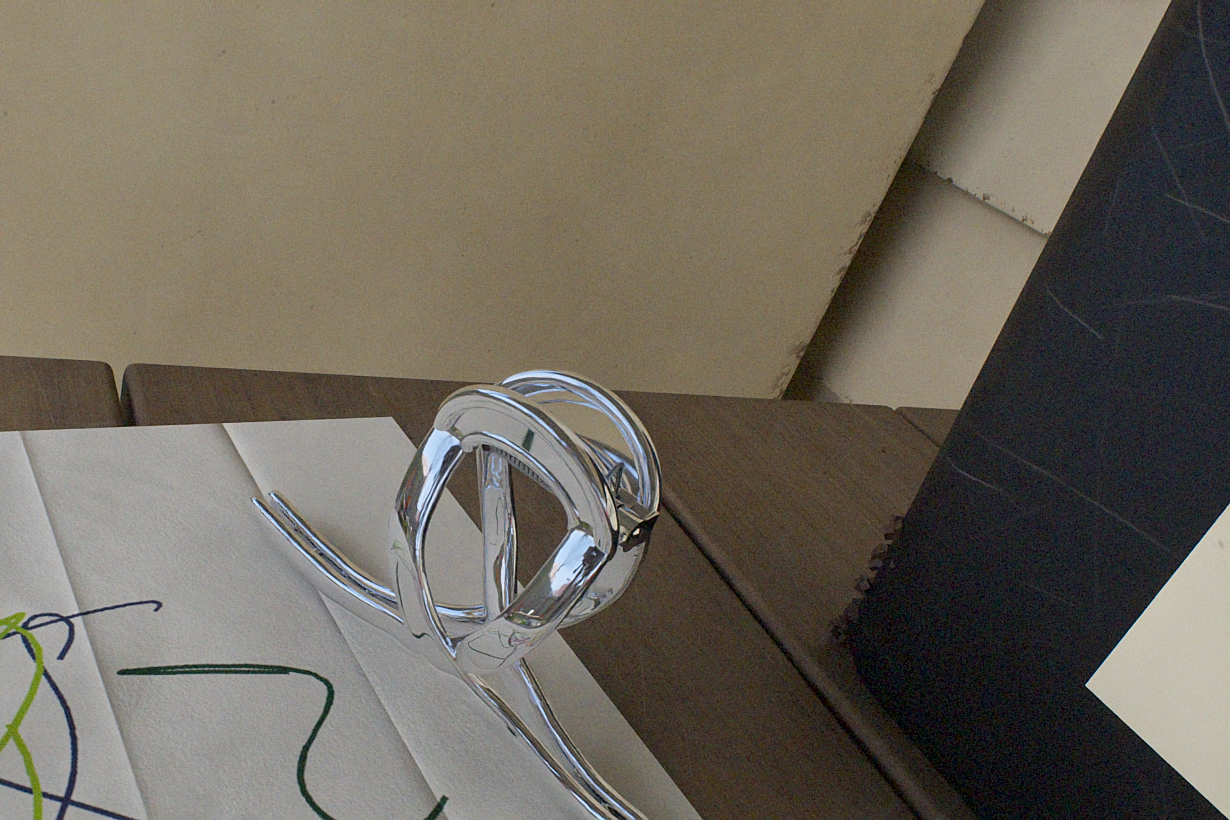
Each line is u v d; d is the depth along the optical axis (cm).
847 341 71.3
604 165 53.4
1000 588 17.9
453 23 46.4
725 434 29.2
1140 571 15.7
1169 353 15.2
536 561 21.9
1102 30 56.4
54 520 18.9
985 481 18.1
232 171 47.1
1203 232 14.7
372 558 20.5
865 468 29.7
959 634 18.6
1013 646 17.7
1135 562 15.7
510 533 17.5
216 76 44.4
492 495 17.4
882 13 53.5
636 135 52.9
